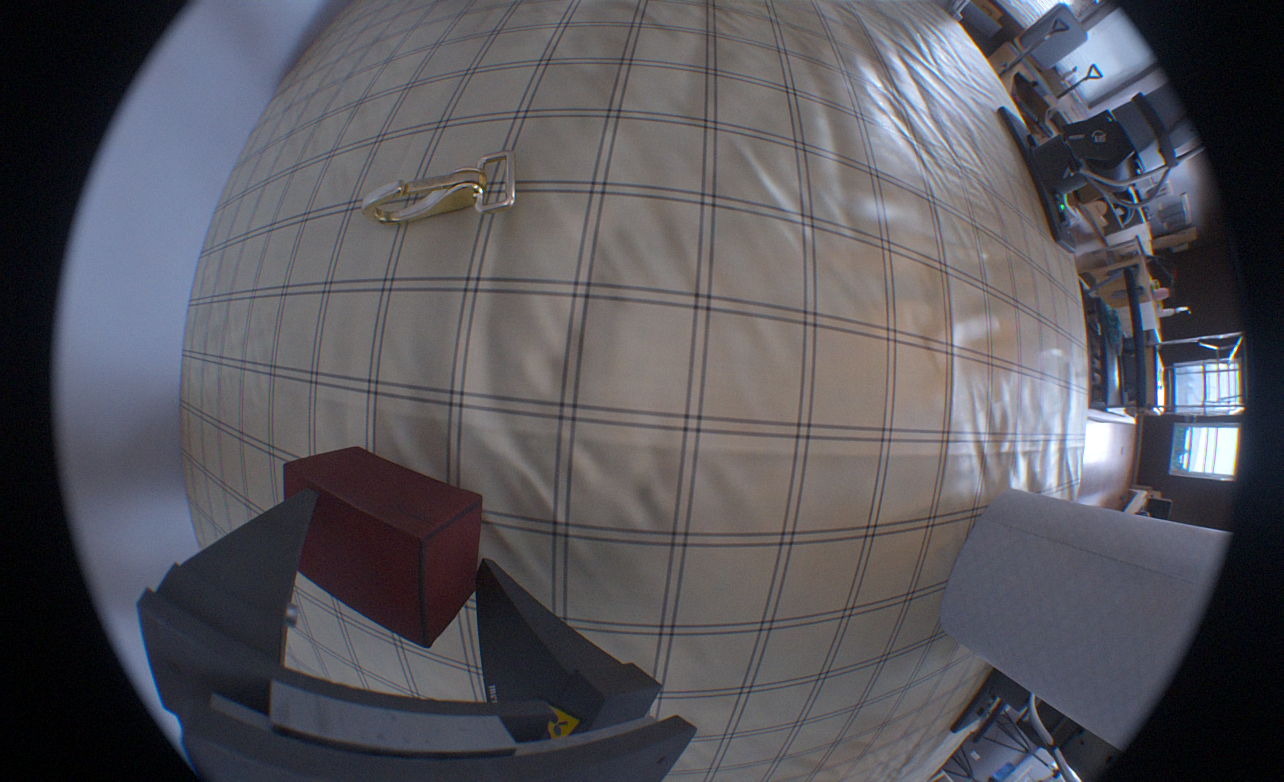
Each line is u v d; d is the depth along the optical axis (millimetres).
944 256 152
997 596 102
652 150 142
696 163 143
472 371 134
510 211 137
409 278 133
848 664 140
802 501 141
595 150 140
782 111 148
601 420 137
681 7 148
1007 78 823
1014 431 153
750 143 145
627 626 134
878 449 144
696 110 144
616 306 138
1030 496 126
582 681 68
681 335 140
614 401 137
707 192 143
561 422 136
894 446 145
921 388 147
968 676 147
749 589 138
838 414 143
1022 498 129
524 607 100
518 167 138
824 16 158
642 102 143
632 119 142
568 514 134
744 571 138
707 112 145
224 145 92
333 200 130
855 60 156
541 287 137
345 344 130
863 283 146
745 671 136
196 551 99
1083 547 62
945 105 162
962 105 166
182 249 87
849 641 140
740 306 142
